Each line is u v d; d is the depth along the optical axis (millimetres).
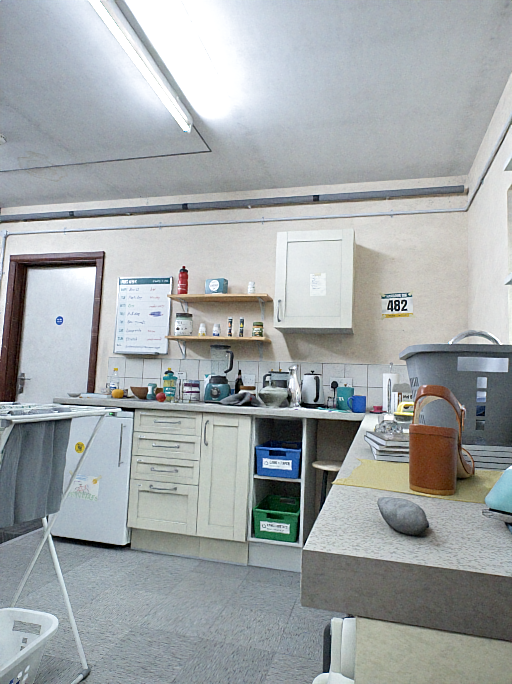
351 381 3132
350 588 330
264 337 3128
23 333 3996
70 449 2957
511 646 305
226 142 2811
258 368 3318
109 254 3736
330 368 3186
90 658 1720
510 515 412
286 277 3026
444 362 1110
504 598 306
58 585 2317
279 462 2654
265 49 2025
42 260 3882
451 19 1821
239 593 2314
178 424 2809
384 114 2460
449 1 1738
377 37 1929
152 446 2838
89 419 2944
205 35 1959
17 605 2096
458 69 2098
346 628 461
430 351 1115
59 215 3817
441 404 1127
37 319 3974
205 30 1931
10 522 1251
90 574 2465
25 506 1312
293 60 2085
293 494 3137
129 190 3576
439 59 2040
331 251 2968
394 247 3169
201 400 3400
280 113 2491
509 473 424
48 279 3987
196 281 3517
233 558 2698
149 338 3556
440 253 3088
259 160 3016
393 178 3189
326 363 3198
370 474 662
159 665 1695
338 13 1815
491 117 2447
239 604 2197
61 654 1737
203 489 2720
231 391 3235
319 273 2972
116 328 3638
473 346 1073
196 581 2434
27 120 2664
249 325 3375
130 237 3703
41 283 4002
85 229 3792
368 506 479
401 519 380
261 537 2644
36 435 1343
